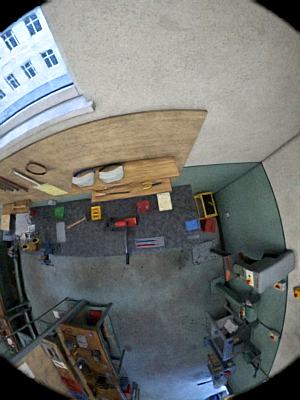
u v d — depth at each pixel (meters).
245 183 1.292
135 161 0.733
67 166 0.648
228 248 1.765
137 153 0.670
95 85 0.278
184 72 0.270
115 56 0.202
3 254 1.633
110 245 1.229
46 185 0.810
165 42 0.176
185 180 1.273
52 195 1.038
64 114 0.316
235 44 0.148
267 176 0.929
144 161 0.731
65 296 1.689
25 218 1.317
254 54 0.157
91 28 0.110
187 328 1.486
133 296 1.756
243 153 0.809
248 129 0.536
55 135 0.404
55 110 0.331
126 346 1.342
